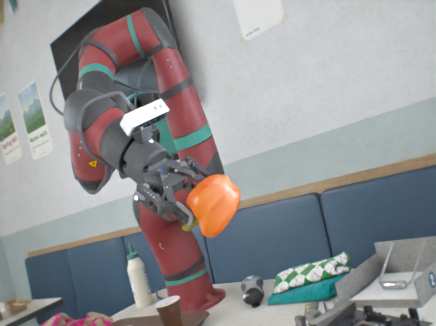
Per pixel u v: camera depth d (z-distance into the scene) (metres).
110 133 0.884
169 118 1.323
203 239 2.259
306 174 1.883
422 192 1.542
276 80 1.901
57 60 2.762
